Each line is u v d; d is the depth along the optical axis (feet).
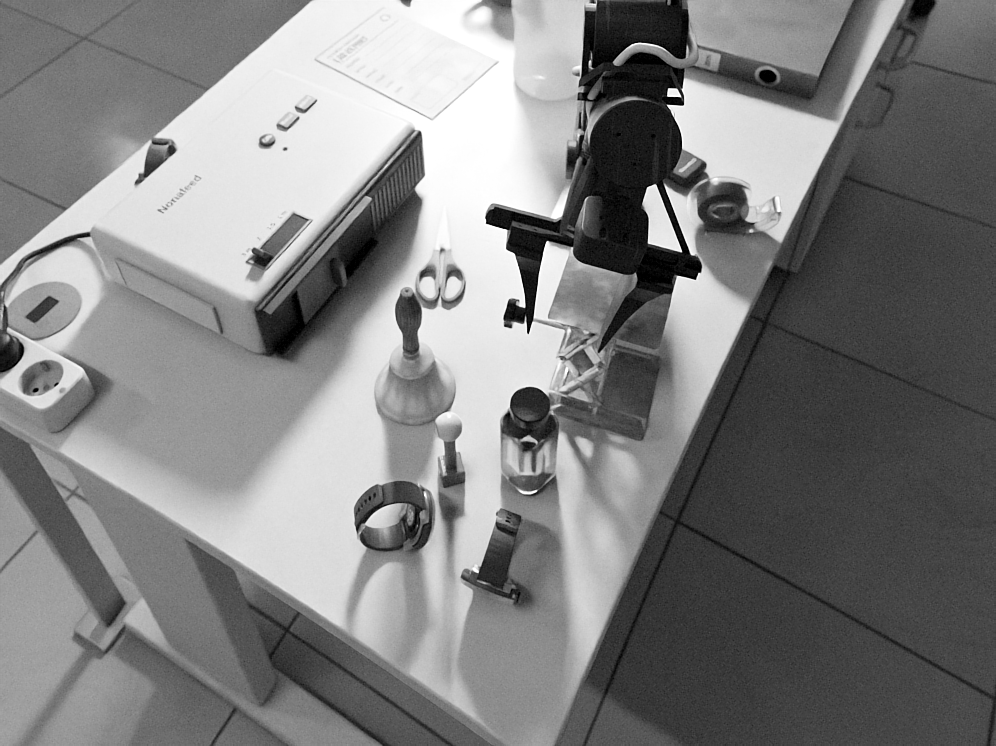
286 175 3.596
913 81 8.027
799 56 4.277
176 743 4.926
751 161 4.030
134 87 8.242
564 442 3.183
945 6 8.670
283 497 3.087
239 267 3.304
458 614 2.837
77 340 3.517
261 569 2.942
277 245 3.363
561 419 3.239
